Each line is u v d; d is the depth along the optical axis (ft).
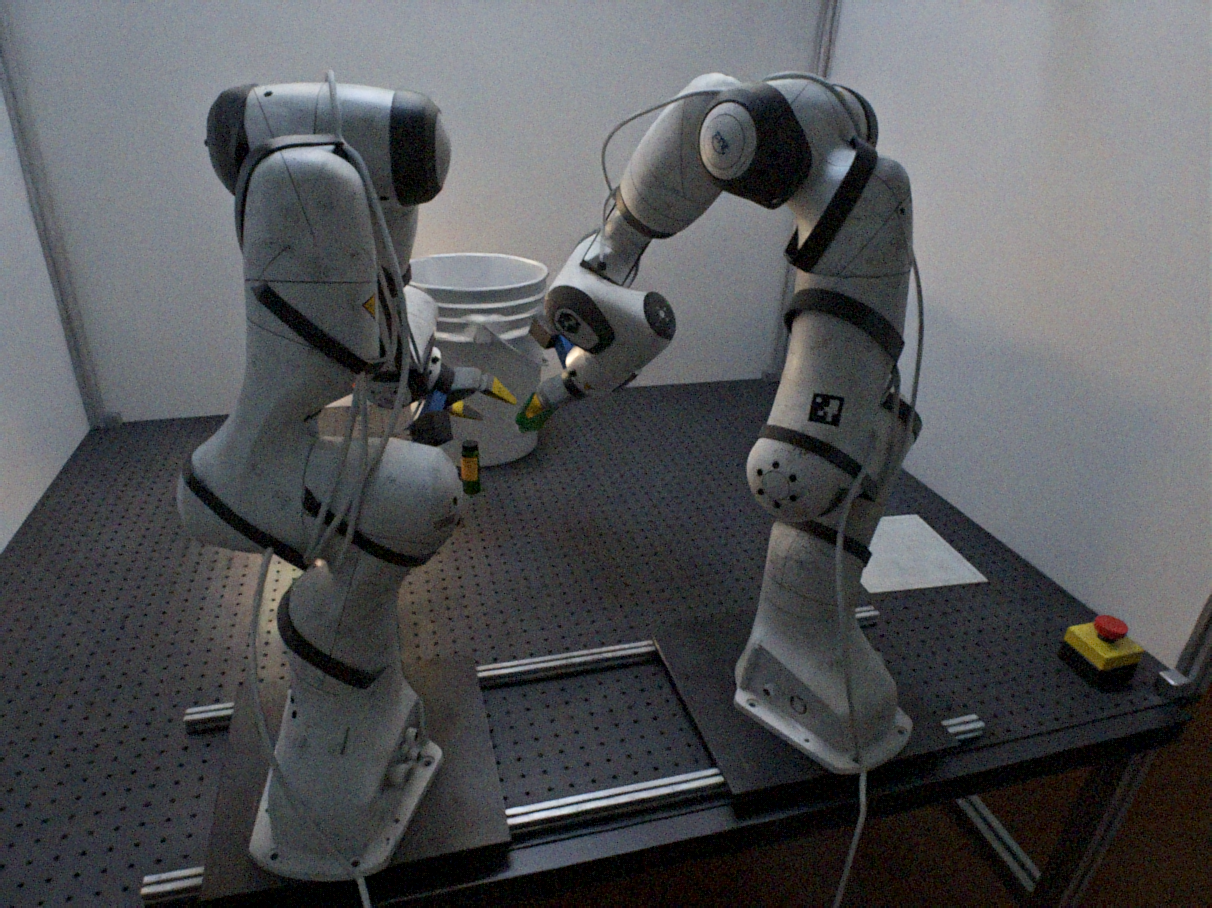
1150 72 3.355
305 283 2.029
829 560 2.799
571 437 5.584
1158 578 3.546
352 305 2.110
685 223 2.985
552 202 5.688
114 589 3.803
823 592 2.847
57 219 4.907
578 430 5.697
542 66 5.265
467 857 2.573
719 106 2.355
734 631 3.551
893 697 2.944
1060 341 3.968
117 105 4.725
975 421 4.612
